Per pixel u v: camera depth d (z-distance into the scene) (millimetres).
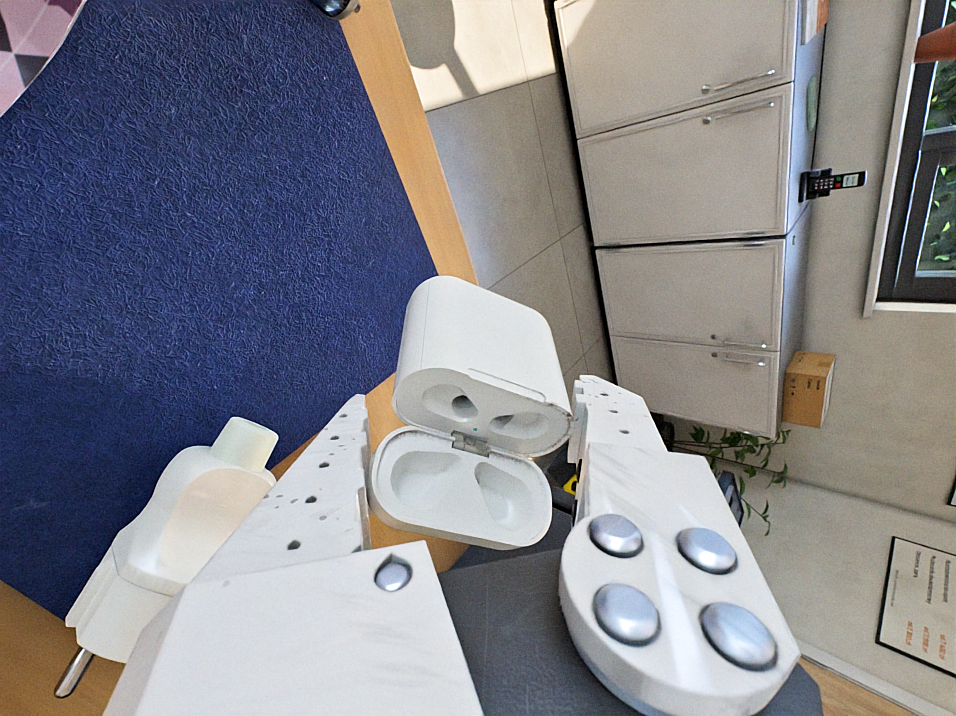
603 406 101
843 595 1881
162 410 135
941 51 1290
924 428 1859
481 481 105
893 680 1606
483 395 94
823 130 1559
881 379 1866
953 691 1535
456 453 99
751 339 1715
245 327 149
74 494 123
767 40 1223
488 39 1414
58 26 98
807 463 2307
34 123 107
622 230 1825
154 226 127
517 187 1617
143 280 127
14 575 117
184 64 126
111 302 123
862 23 1365
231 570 56
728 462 2650
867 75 1417
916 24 1275
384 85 174
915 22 1274
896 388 1847
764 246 1505
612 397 107
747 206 1476
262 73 141
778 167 1360
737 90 1326
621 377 2280
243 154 140
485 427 102
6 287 108
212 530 125
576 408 105
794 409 1853
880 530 2058
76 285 117
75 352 119
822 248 1751
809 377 1751
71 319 117
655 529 51
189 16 125
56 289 114
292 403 164
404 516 87
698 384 1991
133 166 122
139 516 121
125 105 119
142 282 127
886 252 1707
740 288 1637
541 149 1681
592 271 2078
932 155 1472
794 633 1820
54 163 111
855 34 1387
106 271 121
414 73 1241
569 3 1495
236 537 61
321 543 60
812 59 1348
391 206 182
